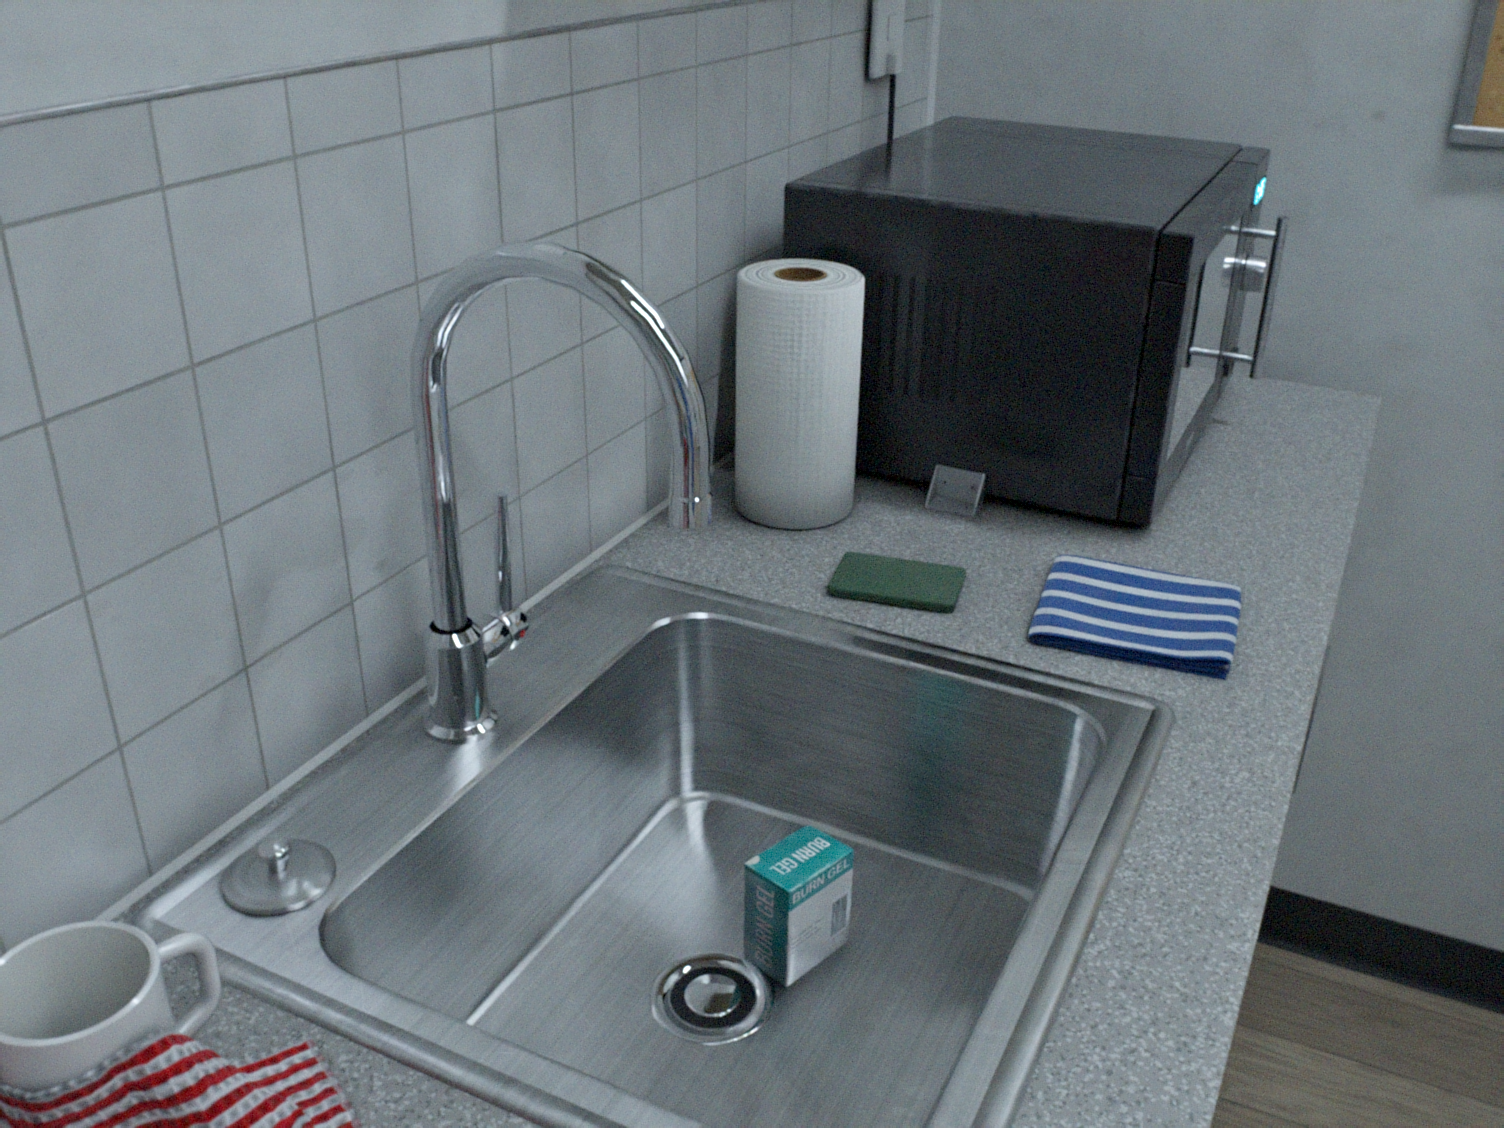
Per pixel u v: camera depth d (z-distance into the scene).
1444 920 1.947
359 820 0.882
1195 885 0.840
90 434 0.716
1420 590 1.775
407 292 0.923
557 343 1.102
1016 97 1.751
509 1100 0.680
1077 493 1.290
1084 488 1.284
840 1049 0.940
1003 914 1.066
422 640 0.941
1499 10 1.469
